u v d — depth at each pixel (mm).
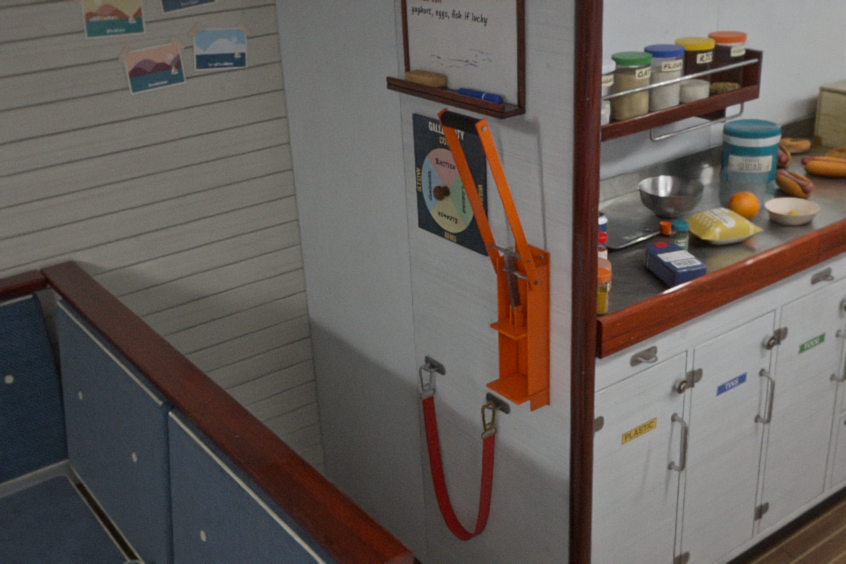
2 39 2231
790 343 2455
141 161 2509
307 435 3096
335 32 2393
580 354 1964
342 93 2446
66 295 2275
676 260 2200
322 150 2609
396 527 2879
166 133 2525
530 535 2314
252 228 2757
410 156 2279
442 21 2033
